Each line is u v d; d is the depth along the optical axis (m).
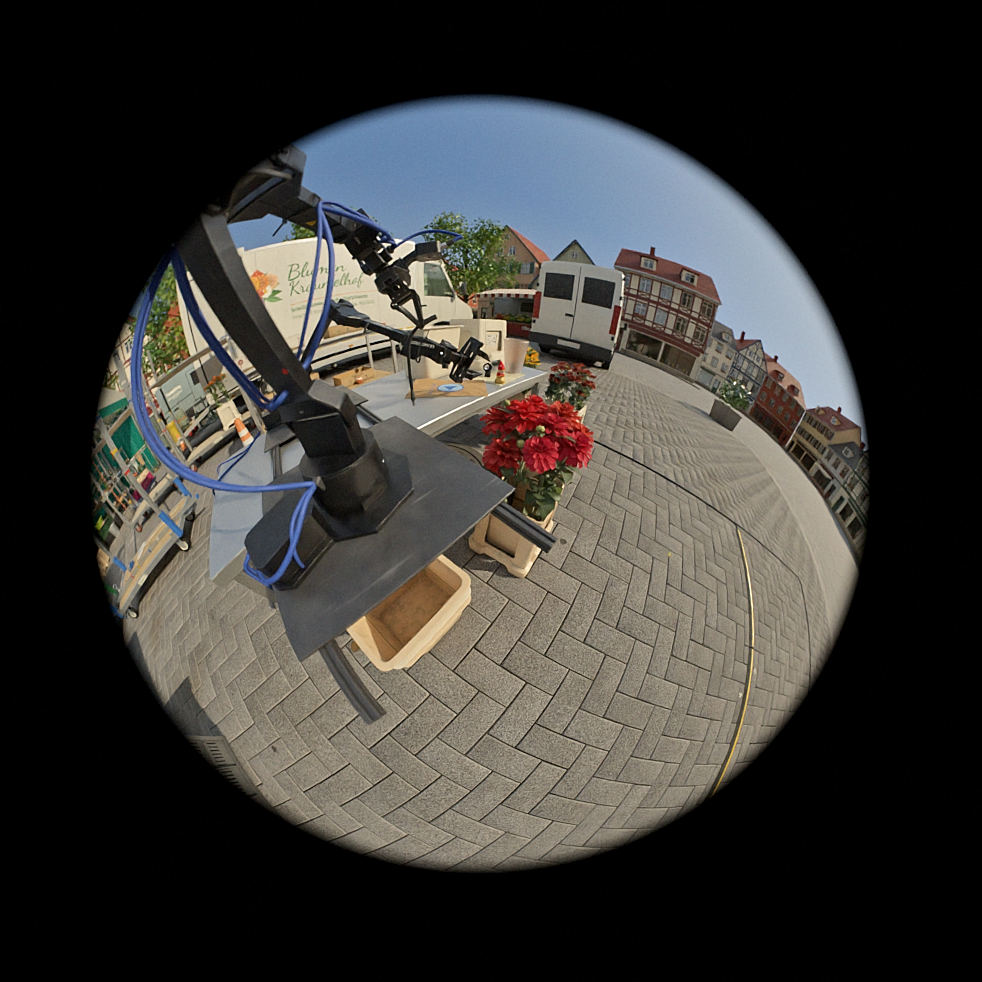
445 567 0.412
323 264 1.520
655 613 0.573
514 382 0.809
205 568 0.475
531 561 0.735
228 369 0.087
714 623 0.447
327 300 0.116
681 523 0.909
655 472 1.250
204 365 0.880
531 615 0.632
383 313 2.970
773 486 1.320
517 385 0.812
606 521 0.935
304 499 0.183
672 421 2.222
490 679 0.471
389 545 0.239
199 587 0.383
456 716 0.376
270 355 0.101
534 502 0.570
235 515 0.260
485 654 0.534
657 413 2.343
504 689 0.445
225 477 0.343
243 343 0.077
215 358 0.985
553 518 0.950
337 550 0.225
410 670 0.475
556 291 3.094
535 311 3.647
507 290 7.605
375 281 0.198
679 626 0.502
